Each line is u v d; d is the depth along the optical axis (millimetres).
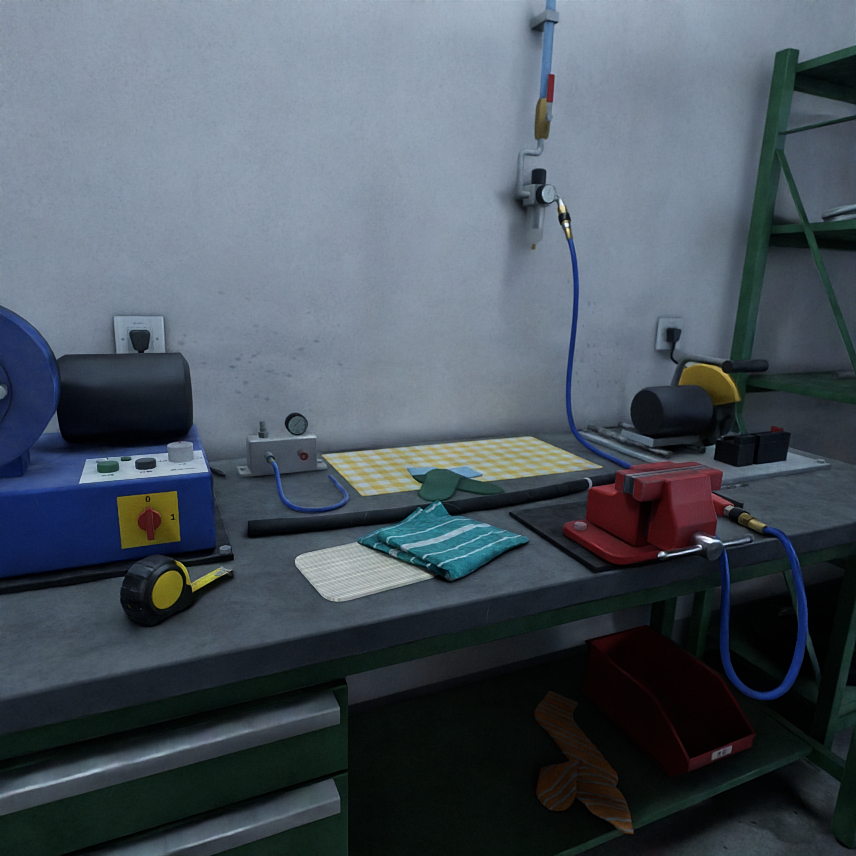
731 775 1349
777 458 1329
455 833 1187
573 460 1337
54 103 1037
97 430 887
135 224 1126
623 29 1438
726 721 1435
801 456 1383
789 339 1922
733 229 1722
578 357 1605
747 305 1712
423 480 1158
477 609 742
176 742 630
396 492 1104
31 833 612
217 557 811
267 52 1149
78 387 858
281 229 1232
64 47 1025
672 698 1586
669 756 1344
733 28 1564
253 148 1177
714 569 907
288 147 1202
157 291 1166
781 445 1325
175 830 670
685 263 1679
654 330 1689
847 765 1360
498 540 871
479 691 1601
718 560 906
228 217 1187
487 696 1583
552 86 1318
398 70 1252
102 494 754
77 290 1113
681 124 1567
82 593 725
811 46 1683
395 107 1267
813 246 1547
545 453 1386
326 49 1189
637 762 1378
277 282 1252
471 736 1442
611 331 1630
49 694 561
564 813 1239
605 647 1606
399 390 1419
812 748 1444
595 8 1397
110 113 1072
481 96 1336
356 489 1111
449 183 1352
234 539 886
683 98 1551
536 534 937
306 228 1251
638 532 842
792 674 892
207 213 1170
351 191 1270
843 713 1619
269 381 1292
